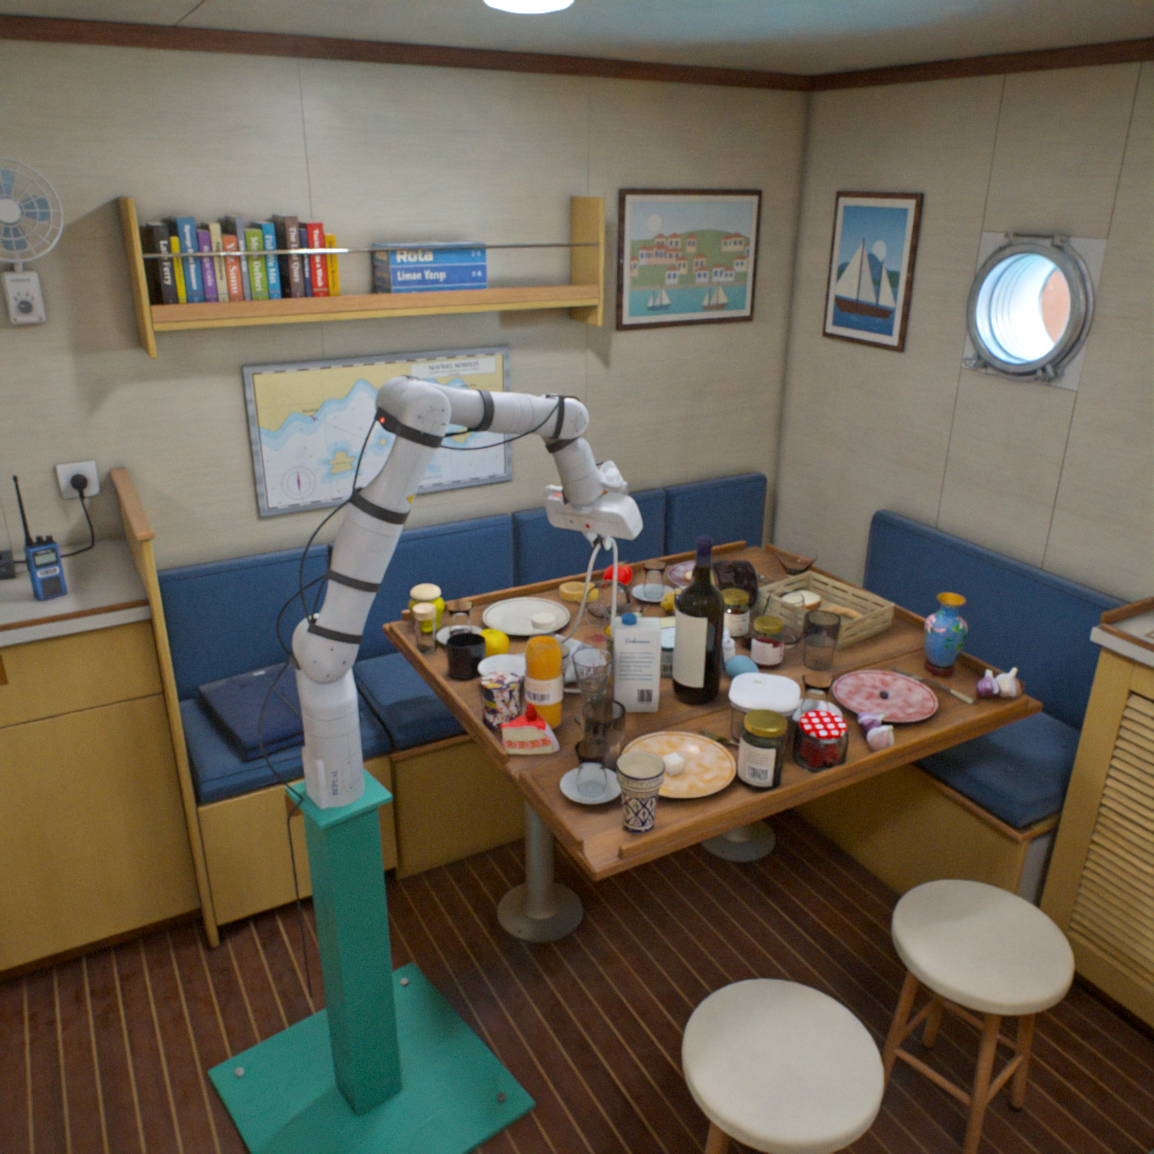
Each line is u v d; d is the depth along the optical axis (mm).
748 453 3349
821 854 2694
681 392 3122
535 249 2710
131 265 2156
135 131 2144
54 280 2162
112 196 2164
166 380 2347
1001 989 1670
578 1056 2063
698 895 2534
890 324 2856
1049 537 2533
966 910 1847
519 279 2716
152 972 2264
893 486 2977
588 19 1969
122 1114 1918
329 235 2287
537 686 1836
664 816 1642
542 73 2554
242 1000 2191
